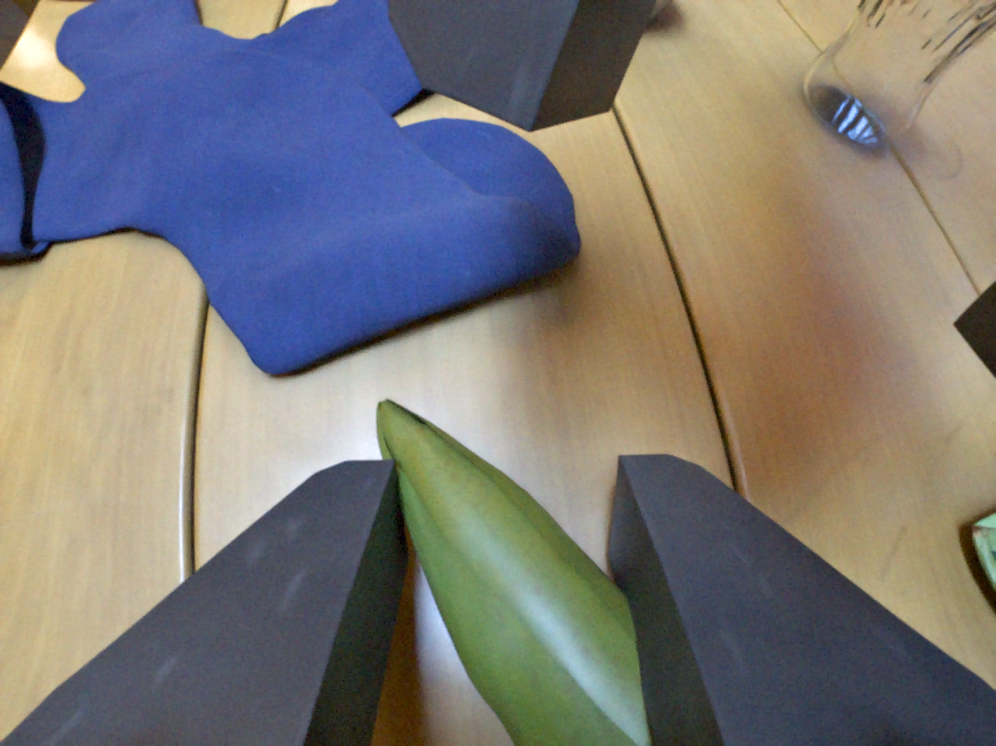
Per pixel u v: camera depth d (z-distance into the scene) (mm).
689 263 147
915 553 115
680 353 135
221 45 178
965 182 178
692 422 128
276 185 144
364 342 133
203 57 157
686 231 152
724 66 192
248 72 158
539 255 130
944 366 139
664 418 128
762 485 122
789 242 153
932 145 186
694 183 160
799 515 119
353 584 66
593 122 169
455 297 128
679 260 148
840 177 169
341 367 130
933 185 175
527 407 128
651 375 133
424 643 106
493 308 138
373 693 69
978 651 105
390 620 85
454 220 129
